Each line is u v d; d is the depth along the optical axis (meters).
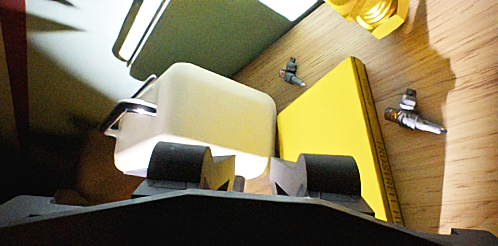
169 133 0.277
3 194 1.922
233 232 0.061
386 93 0.262
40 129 0.798
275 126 0.356
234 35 0.417
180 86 0.287
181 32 0.414
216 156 0.151
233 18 0.386
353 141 0.256
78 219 0.061
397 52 0.260
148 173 0.100
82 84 0.559
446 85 0.222
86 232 0.061
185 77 0.291
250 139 0.326
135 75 0.524
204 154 0.103
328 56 0.329
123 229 0.061
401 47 0.258
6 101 0.638
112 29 0.411
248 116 0.329
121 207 0.060
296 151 0.313
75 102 0.633
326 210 0.060
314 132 0.296
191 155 0.103
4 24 0.405
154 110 0.302
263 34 0.414
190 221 0.061
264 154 0.335
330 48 0.328
